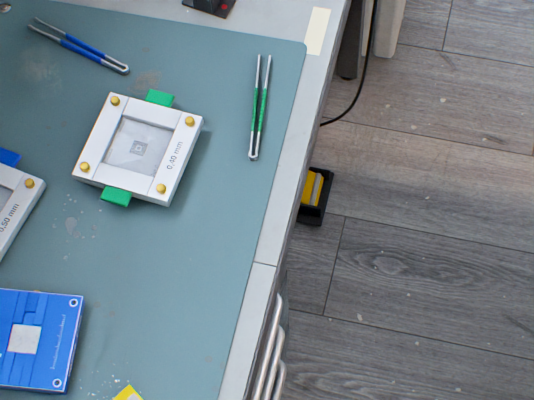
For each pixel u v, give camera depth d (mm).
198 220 1042
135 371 977
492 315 1835
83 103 1106
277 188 1057
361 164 1973
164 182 1036
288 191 1055
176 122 1066
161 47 1134
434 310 1842
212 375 973
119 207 1052
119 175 1041
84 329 996
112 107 1076
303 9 1152
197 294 1008
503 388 1777
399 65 2067
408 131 2001
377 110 2023
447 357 1804
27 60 1133
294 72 1115
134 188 1034
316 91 1106
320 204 1925
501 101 2023
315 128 1087
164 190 1029
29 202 1044
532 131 1992
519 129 1995
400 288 1862
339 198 1944
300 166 1067
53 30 1145
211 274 1017
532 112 2010
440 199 1936
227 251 1027
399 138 1995
